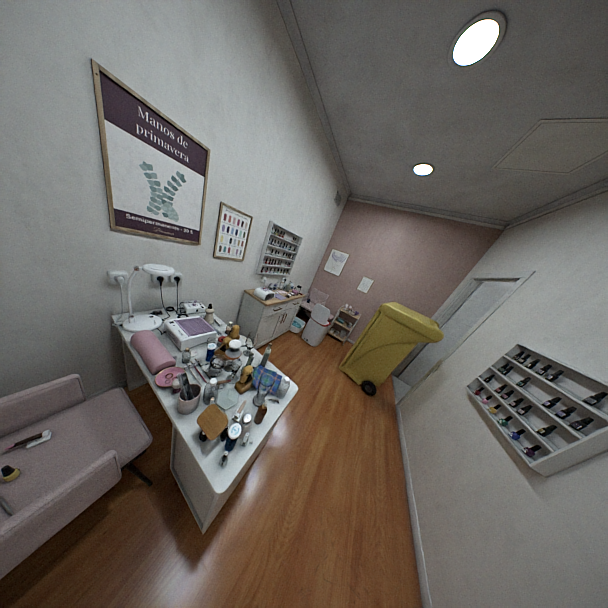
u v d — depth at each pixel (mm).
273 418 716
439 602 769
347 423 1602
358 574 829
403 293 2702
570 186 1262
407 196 2260
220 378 801
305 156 1574
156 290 1070
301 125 1362
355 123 1444
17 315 678
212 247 1245
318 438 1372
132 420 750
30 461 557
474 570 724
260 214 1470
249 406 727
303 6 869
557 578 547
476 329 1520
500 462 845
